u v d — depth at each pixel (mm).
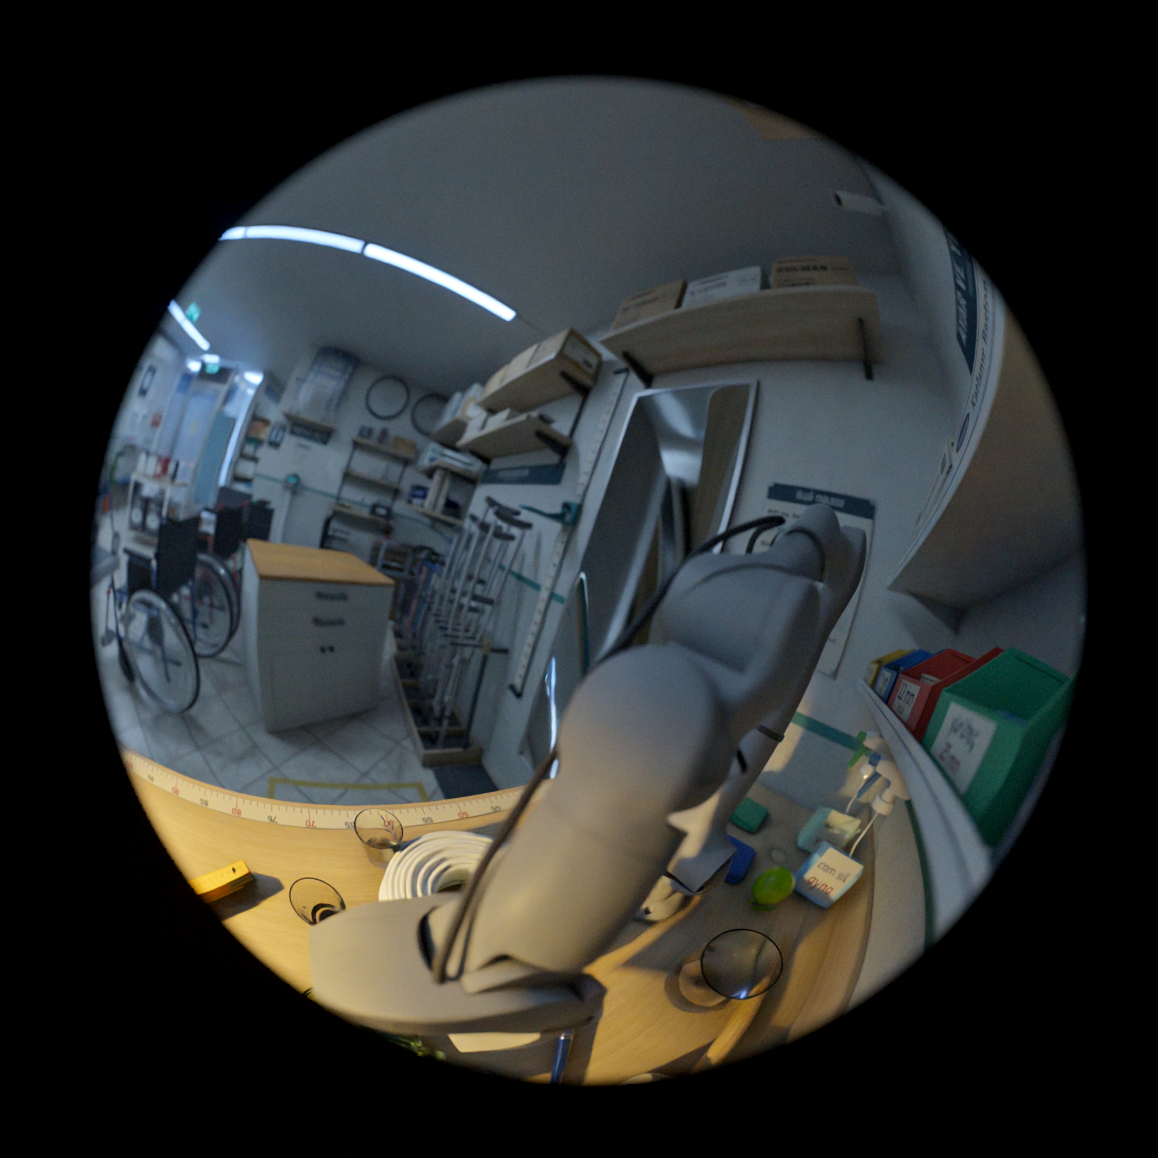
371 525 2972
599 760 98
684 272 881
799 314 464
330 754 933
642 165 335
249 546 862
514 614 1423
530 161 340
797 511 629
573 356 1212
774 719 231
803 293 390
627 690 114
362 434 2487
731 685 111
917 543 219
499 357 2091
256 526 1399
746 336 649
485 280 1167
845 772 423
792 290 404
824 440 590
